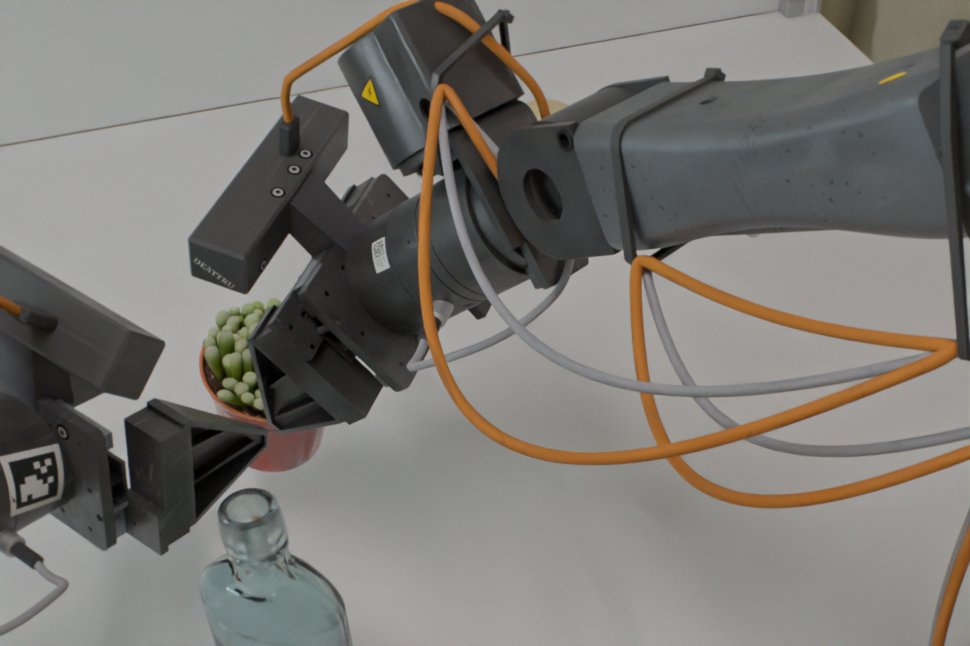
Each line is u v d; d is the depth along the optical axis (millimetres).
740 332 954
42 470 580
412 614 769
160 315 964
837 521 823
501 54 560
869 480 406
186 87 1148
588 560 799
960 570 431
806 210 408
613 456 425
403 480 846
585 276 1000
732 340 947
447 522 821
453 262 590
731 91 461
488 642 755
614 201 480
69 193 1076
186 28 1110
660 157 448
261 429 667
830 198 398
